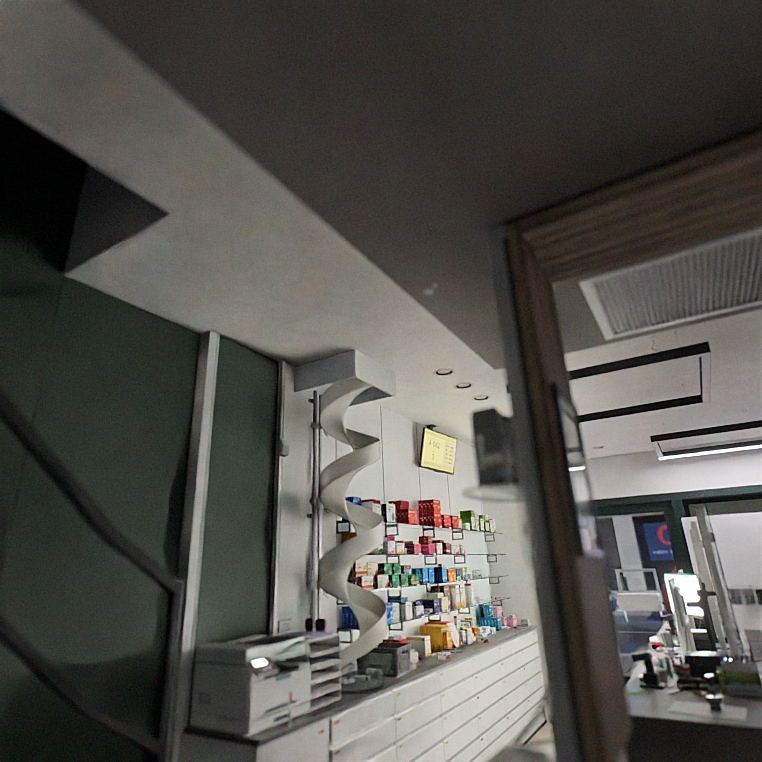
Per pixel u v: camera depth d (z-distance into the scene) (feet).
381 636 9.948
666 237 5.753
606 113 4.346
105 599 7.554
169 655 5.554
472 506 19.829
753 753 6.744
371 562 12.258
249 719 7.264
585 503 5.154
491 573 19.844
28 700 6.474
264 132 4.403
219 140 5.691
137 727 7.554
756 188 4.971
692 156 4.759
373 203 5.314
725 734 6.941
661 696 8.475
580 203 5.227
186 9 3.421
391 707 9.876
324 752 8.088
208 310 9.363
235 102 4.112
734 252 6.466
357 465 10.838
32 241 7.761
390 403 15.111
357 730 8.879
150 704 7.793
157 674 7.987
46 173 8.186
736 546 19.843
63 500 7.346
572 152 4.748
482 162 4.826
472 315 7.799
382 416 15.216
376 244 5.992
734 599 9.268
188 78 3.898
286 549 10.529
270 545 10.299
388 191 5.152
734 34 3.725
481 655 13.930
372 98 4.123
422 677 11.177
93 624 7.335
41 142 8.226
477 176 4.998
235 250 7.647
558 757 4.036
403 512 13.918
